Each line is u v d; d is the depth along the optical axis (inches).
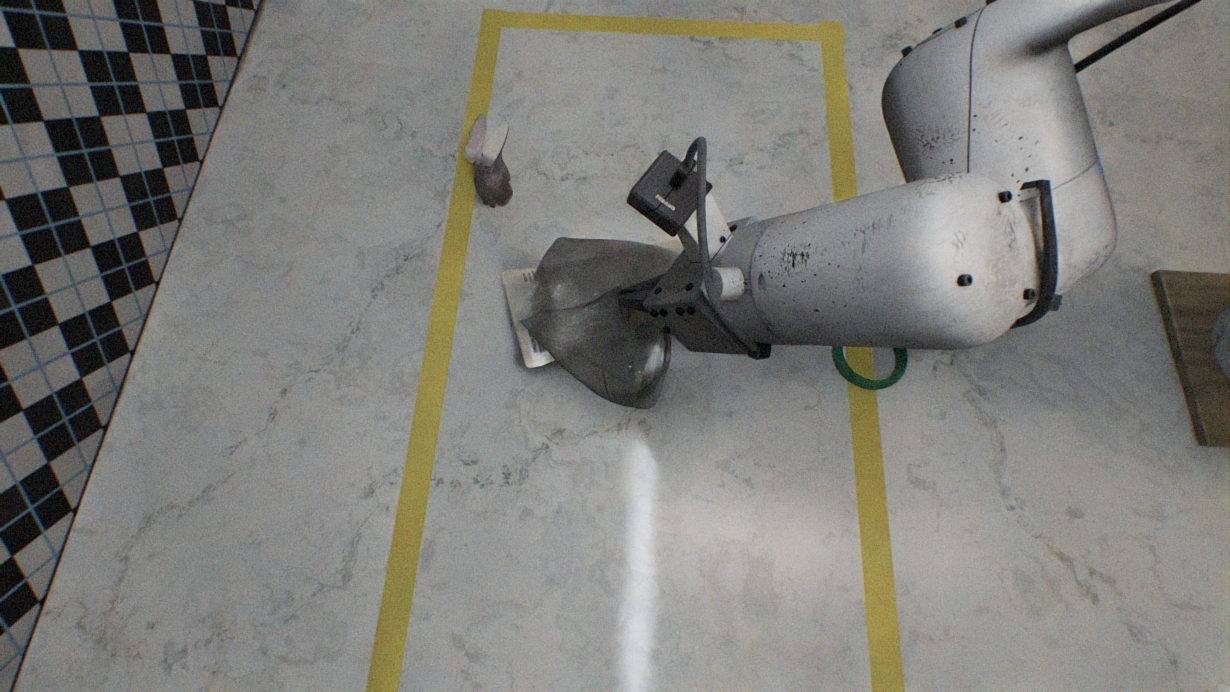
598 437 21.74
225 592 20.00
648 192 12.52
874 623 19.52
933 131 10.05
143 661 19.30
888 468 21.27
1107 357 22.66
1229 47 27.94
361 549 20.45
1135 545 20.31
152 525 20.77
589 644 19.37
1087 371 22.47
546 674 19.08
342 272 24.17
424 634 19.51
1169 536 20.40
